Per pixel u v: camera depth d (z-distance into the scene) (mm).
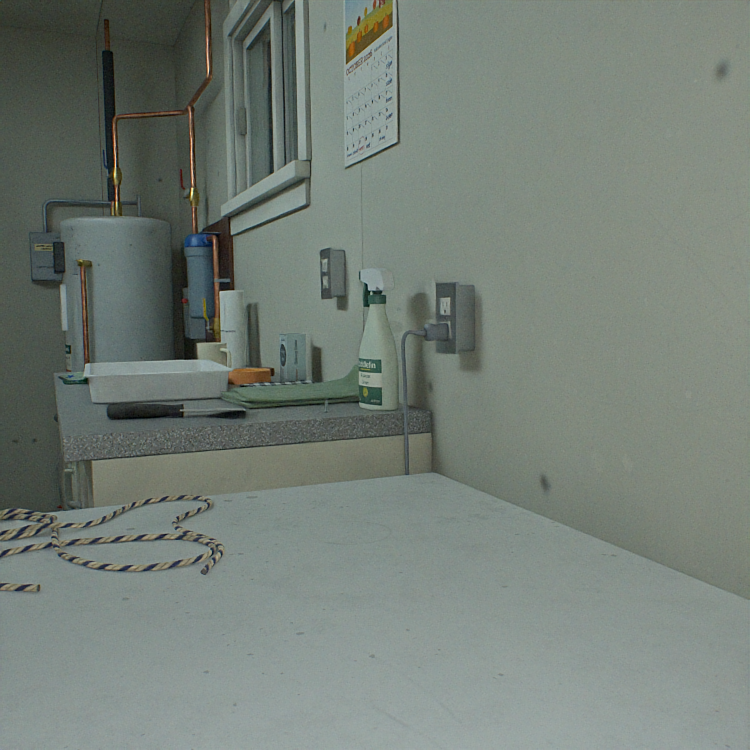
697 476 841
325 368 1952
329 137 1852
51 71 3636
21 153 3610
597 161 969
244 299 2712
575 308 1022
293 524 893
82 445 1185
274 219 2319
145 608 645
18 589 687
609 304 960
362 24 1623
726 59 782
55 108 3653
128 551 800
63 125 3671
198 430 1251
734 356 789
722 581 815
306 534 852
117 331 3285
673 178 854
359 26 1639
